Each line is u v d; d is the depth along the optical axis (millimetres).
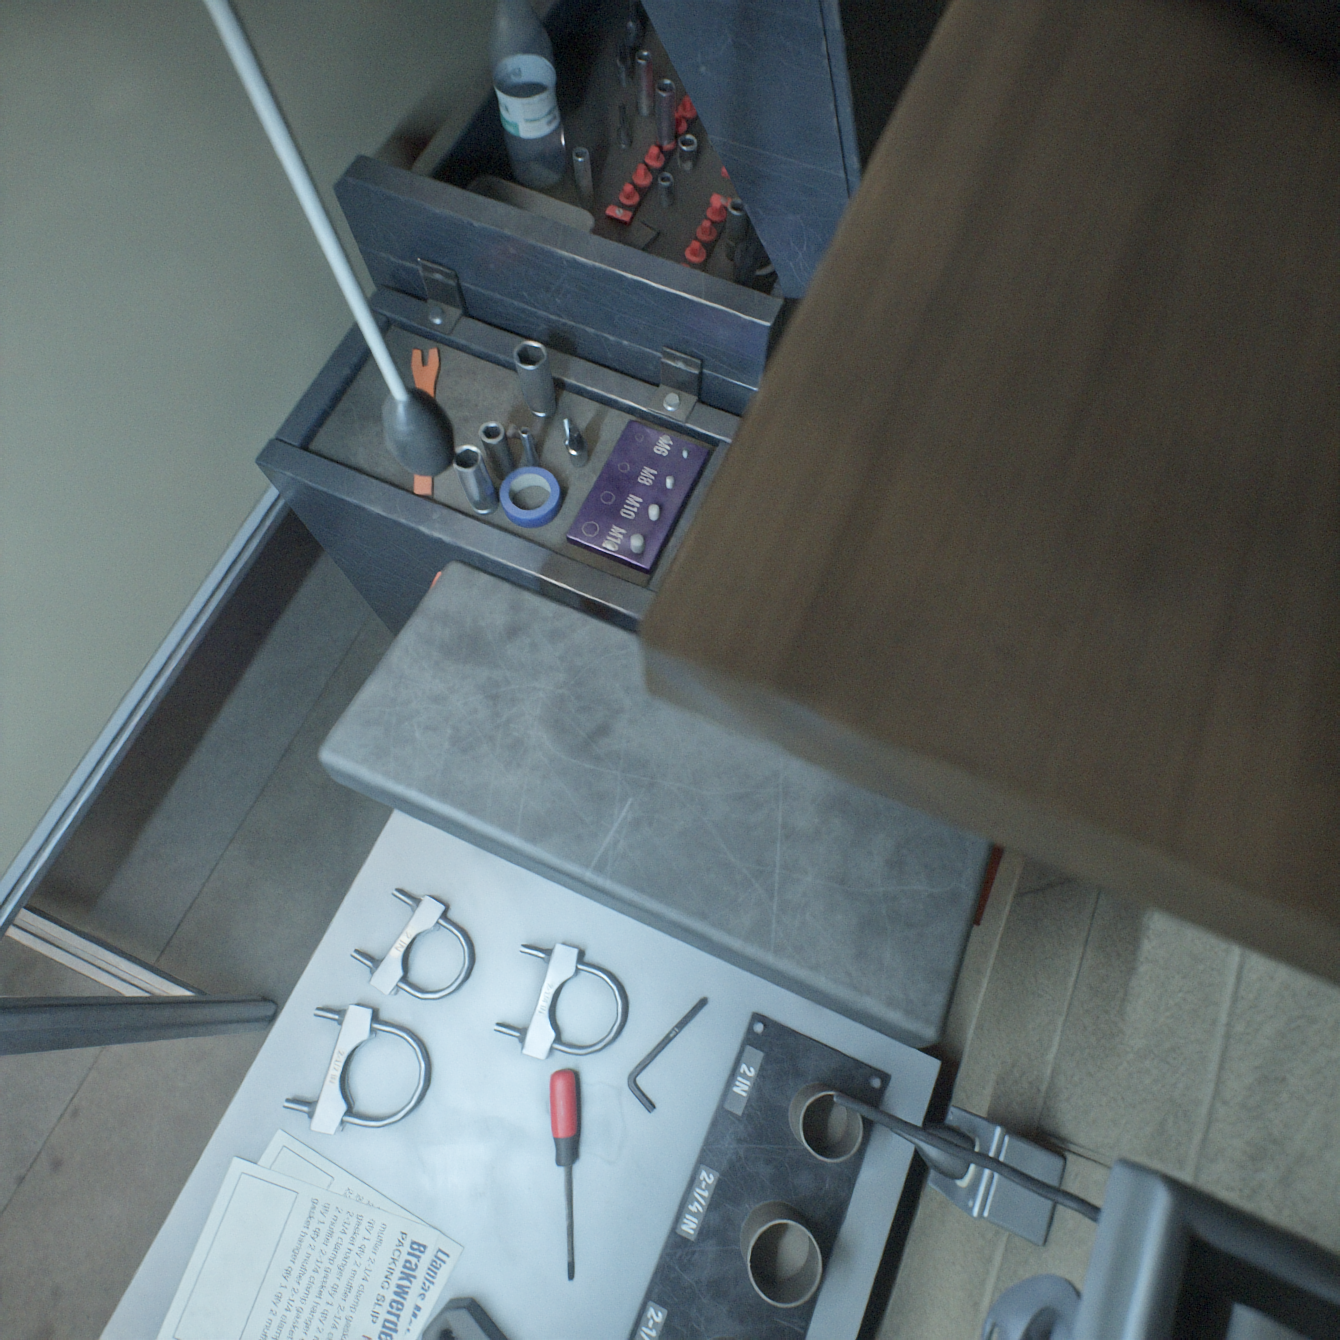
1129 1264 241
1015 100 204
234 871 1683
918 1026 430
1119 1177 262
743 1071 774
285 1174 750
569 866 456
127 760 1758
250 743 1771
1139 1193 250
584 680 507
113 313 726
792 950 442
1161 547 164
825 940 446
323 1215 739
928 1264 710
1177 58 209
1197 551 163
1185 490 168
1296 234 190
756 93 600
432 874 839
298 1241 732
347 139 903
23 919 1437
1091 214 192
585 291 801
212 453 892
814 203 658
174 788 1738
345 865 1687
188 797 1732
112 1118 1536
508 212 785
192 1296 719
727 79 600
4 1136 1526
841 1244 734
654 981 805
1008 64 208
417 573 932
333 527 913
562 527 824
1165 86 206
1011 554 163
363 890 833
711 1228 733
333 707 1797
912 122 202
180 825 1713
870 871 464
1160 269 187
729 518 166
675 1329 708
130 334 749
